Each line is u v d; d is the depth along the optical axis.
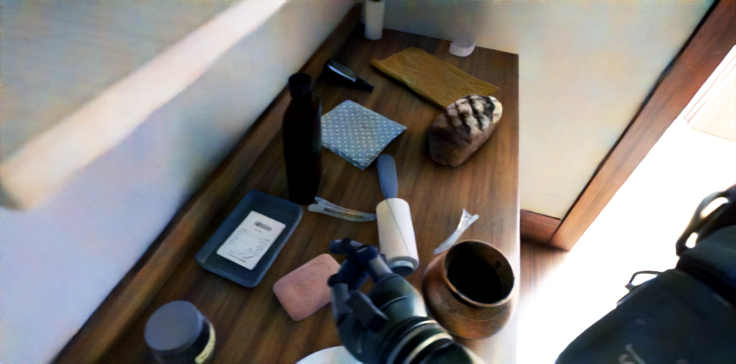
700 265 0.209
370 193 0.655
